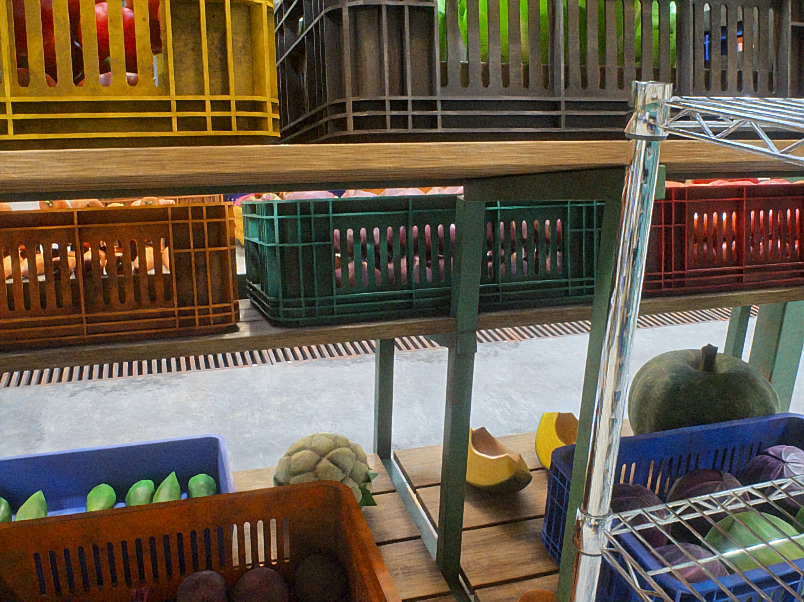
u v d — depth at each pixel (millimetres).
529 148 633
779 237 1418
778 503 1274
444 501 1197
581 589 742
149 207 983
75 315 970
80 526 1046
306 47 719
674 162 675
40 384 2149
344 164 589
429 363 2374
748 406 1437
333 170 587
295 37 826
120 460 1378
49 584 1060
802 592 1098
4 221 946
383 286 1101
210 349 996
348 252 1134
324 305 1069
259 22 599
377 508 1383
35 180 529
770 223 1345
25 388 2122
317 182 961
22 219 951
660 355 1606
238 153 564
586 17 684
